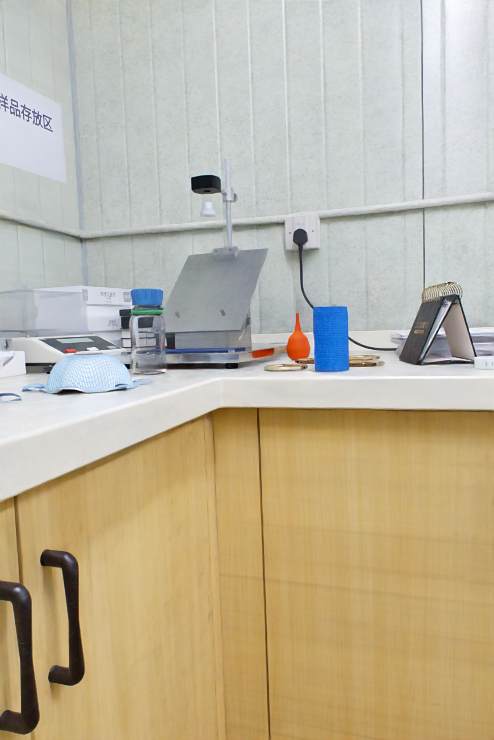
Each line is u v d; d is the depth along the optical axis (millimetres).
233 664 919
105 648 595
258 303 1531
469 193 1344
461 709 811
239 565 899
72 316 1339
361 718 859
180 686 770
